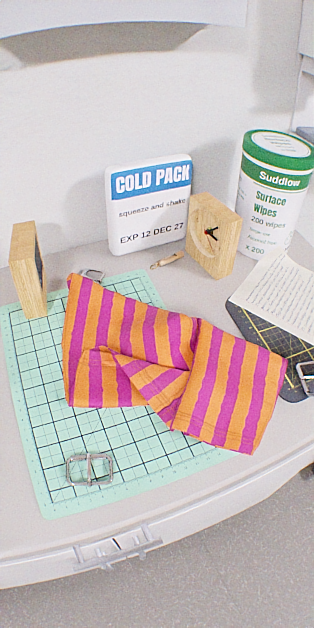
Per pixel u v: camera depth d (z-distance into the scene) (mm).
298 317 491
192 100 478
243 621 834
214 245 526
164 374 408
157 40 390
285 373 431
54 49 354
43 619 822
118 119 462
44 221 534
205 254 541
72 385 402
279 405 405
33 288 443
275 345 459
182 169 495
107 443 370
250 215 525
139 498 333
